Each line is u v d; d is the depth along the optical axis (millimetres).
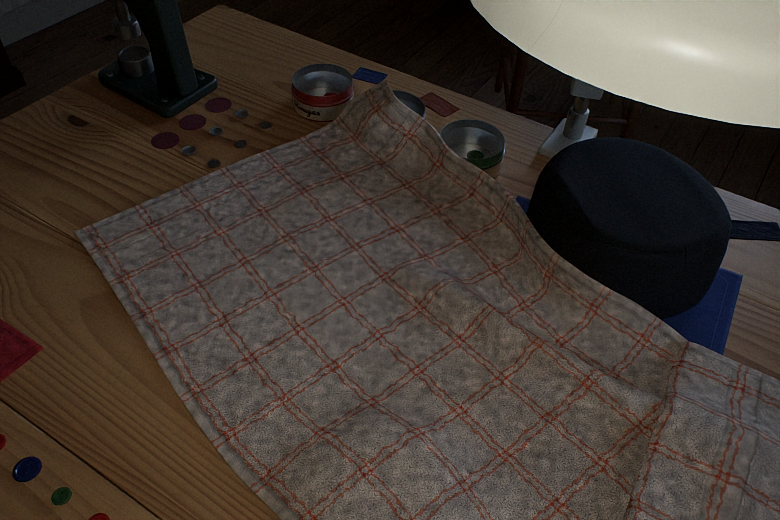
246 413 597
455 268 725
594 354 651
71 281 703
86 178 815
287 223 764
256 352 642
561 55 238
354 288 702
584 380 605
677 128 2233
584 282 658
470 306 659
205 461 570
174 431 588
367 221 773
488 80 2404
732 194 831
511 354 640
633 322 659
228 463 565
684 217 652
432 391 617
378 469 540
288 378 623
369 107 849
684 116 2281
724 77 214
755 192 2018
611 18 223
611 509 548
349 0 2791
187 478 560
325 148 861
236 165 835
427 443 560
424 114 863
